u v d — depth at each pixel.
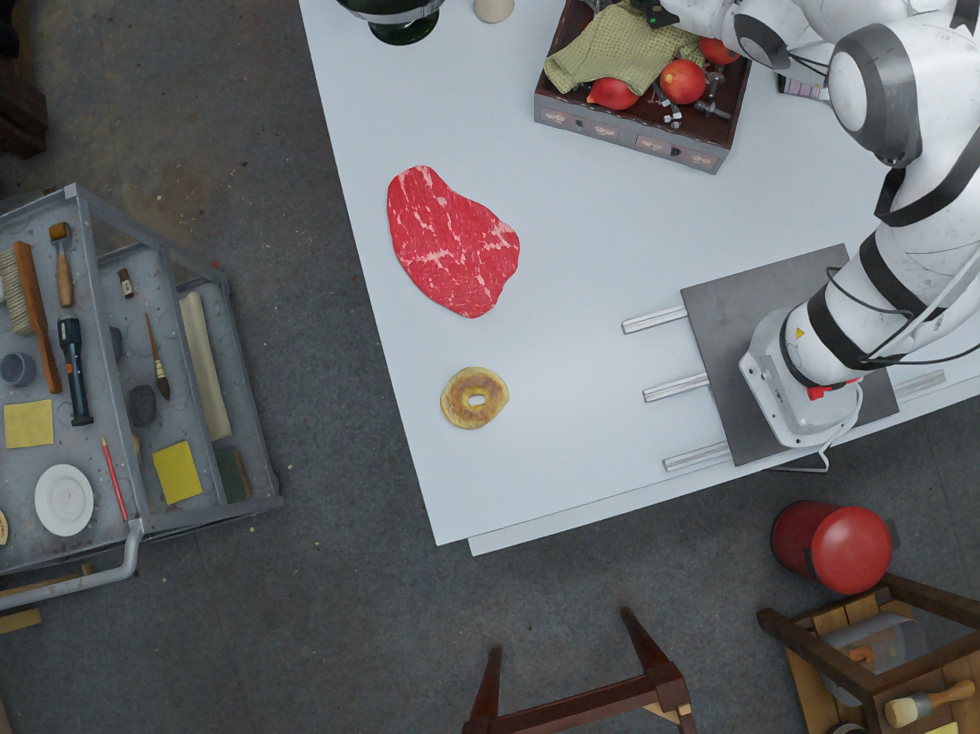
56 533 1.158
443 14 1.294
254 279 2.039
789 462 1.926
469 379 1.178
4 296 1.215
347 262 2.036
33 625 1.928
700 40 1.135
